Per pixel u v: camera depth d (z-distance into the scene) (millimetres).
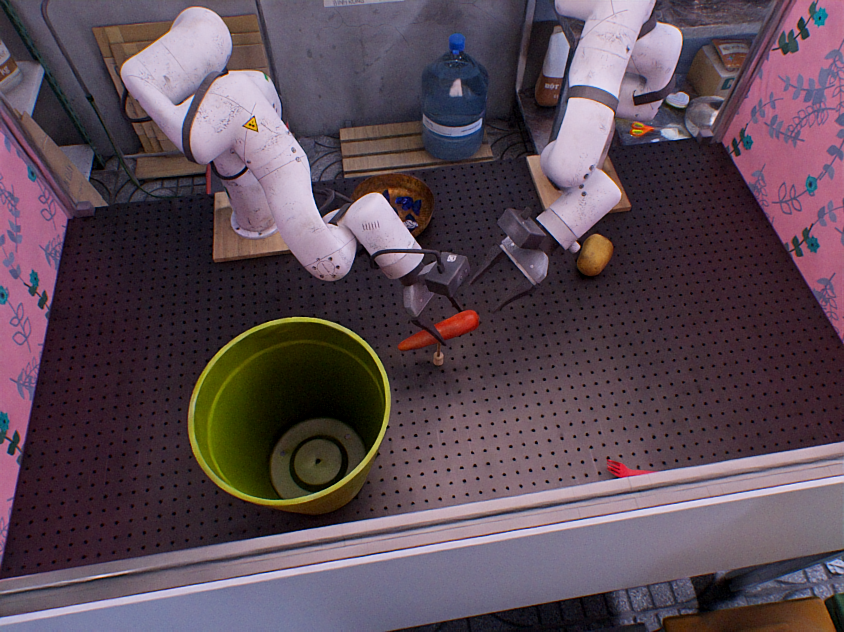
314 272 971
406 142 2665
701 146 1599
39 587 504
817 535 843
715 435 1177
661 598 1761
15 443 1138
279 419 1138
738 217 1470
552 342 1287
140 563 512
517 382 1237
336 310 1329
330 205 1491
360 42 2425
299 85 2551
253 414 1075
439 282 970
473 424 1189
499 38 2497
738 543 781
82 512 1101
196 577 506
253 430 1084
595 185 1010
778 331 1300
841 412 1202
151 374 1247
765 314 1323
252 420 1077
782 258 1404
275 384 1083
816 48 1245
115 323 1312
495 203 1494
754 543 807
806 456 561
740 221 1463
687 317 1319
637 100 1222
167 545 1070
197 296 1349
